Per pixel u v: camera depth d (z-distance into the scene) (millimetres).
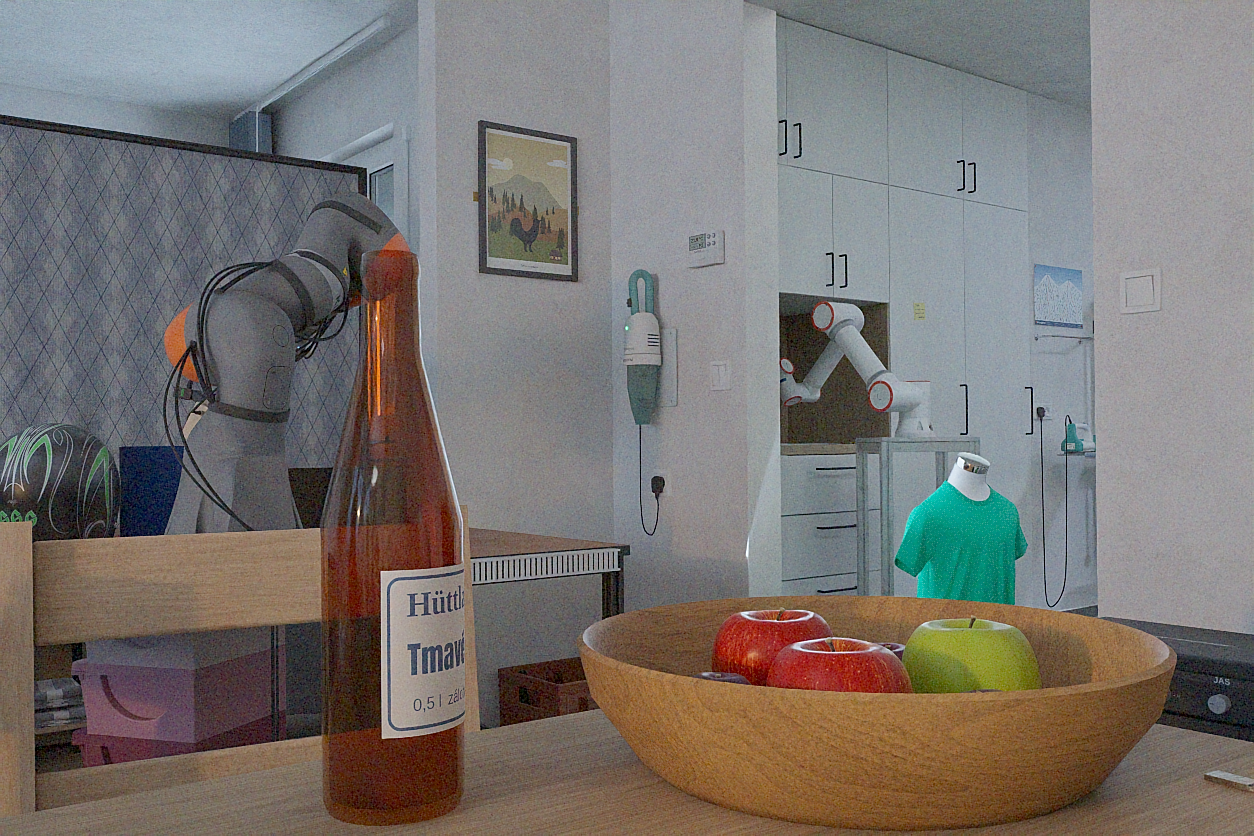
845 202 4781
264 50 4921
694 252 3209
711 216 3200
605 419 3548
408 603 521
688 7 3277
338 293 2210
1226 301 2088
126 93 5505
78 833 514
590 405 3514
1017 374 5499
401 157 4709
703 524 3229
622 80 3524
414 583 522
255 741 2956
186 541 1000
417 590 523
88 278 3001
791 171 4592
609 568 2357
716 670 660
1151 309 2190
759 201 3126
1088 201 5928
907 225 5021
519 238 3360
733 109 3128
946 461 4553
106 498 2308
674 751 529
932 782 482
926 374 5086
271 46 4872
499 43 3335
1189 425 2142
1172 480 2168
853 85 4821
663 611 723
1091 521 5906
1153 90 2196
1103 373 2278
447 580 535
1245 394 2062
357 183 3458
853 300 4836
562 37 3469
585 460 3500
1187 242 2145
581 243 3502
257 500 1945
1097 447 2288
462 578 550
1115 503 2258
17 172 2904
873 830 508
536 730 690
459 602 544
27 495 2193
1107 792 560
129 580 973
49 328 2944
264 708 2993
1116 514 2256
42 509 2203
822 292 4691
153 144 3090
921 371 5065
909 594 4996
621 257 3529
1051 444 5698
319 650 3565
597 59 3547
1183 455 2151
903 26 4703
